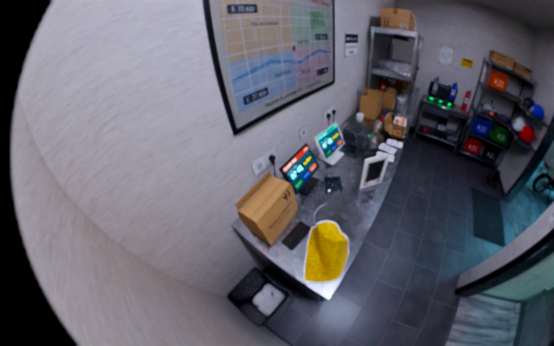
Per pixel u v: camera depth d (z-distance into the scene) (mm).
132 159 353
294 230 785
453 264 1187
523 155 1345
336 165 1160
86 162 208
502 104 1821
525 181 1260
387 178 1040
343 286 1226
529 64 1116
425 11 1873
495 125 1889
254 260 1129
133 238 370
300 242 743
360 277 1278
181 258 580
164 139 440
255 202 665
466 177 2093
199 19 378
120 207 326
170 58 364
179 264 572
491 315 594
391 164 1141
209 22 400
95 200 240
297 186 908
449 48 2003
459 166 2300
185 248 597
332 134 1164
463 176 2118
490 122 1892
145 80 324
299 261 669
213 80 525
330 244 591
